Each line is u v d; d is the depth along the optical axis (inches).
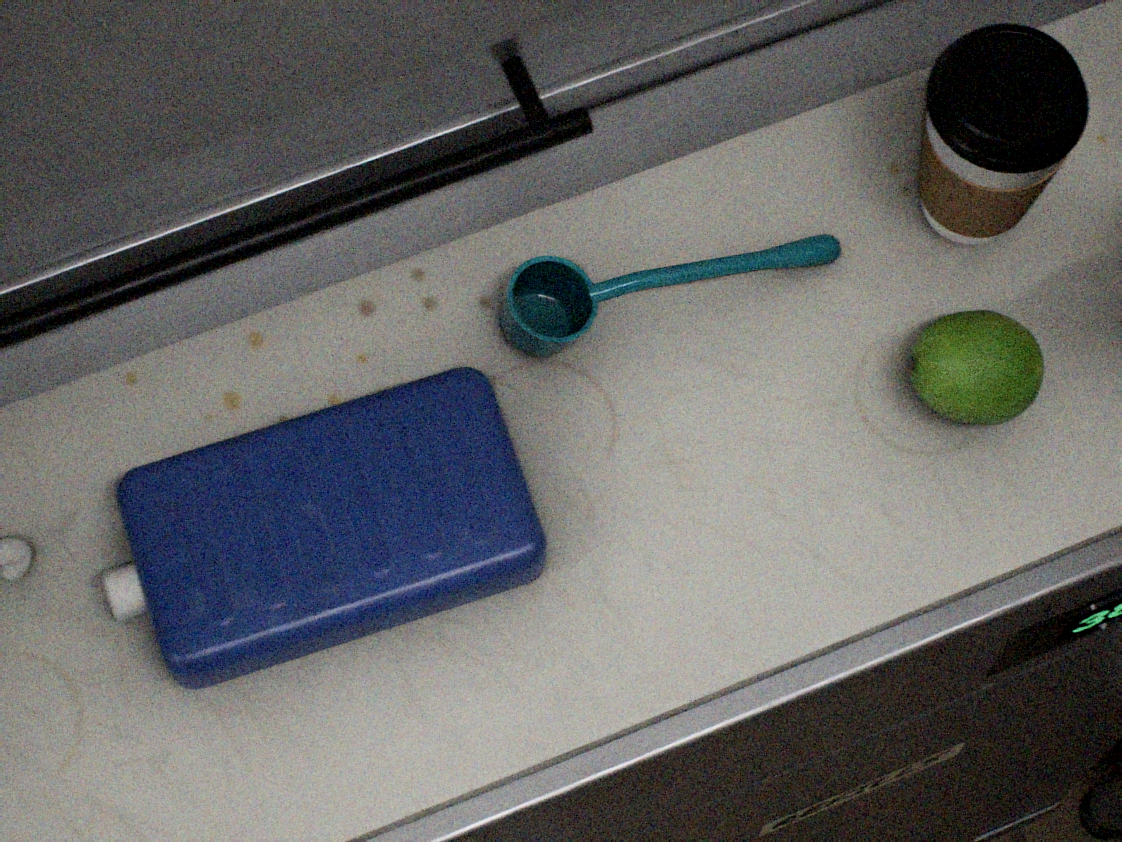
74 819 36.35
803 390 39.24
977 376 37.44
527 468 38.64
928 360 37.75
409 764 36.78
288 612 36.26
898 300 39.88
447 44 38.53
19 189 37.32
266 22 37.42
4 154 37.00
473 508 36.91
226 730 36.92
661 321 39.66
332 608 36.31
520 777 37.09
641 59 41.12
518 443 38.80
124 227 39.28
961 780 54.06
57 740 36.81
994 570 38.12
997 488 38.65
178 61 37.25
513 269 39.97
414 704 37.14
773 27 41.92
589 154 41.43
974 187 37.52
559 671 37.38
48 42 36.46
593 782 37.33
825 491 38.58
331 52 37.97
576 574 37.98
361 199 38.32
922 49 42.34
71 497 38.31
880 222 40.42
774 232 40.31
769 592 37.92
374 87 38.48
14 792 36.49
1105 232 40.43
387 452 37.25
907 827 57.71
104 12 36.54
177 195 39.04
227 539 36.68
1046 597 38.64
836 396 39.21
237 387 39.08
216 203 39.94
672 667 37.43
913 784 51.50
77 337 39.96
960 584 38.03
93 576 37.82
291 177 40.15
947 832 62.01
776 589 37.95
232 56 37.49
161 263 37.83
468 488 37.03
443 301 39.73
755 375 39.32
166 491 36.96
